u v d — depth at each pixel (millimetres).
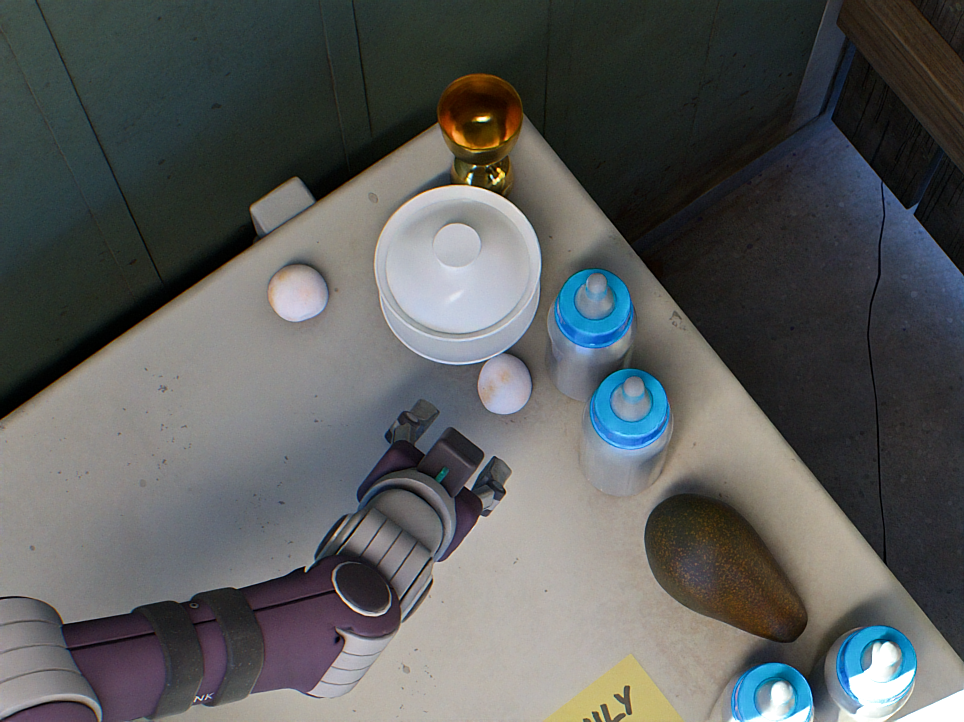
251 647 690
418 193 1147
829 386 2060
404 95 1326
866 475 2042
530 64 1434
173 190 1199
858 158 2135
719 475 1136
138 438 1078
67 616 1045
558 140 1606
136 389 1085
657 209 1963
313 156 1305
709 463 1137
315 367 1108
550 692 1085
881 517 2033
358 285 1125
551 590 1100
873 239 2113
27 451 1064
